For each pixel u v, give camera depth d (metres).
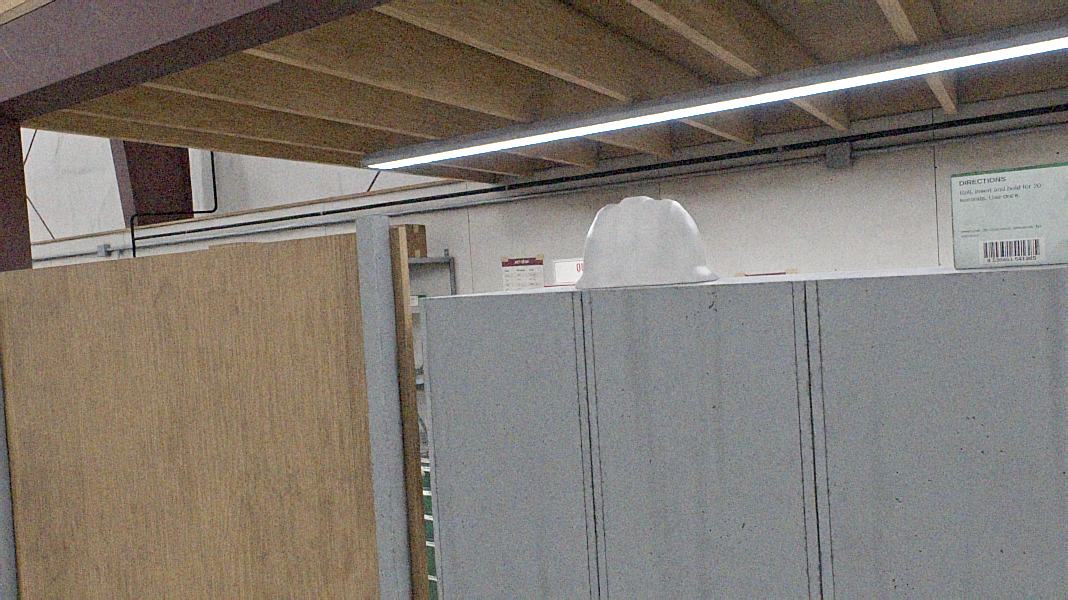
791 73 2.200
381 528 1.271
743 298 0.948
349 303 1.338
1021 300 0.793
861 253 3.339
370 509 1.339
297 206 5.287
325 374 1.382
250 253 1.476
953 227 0.970
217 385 1.556
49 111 2.170
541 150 3.488
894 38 2.634
